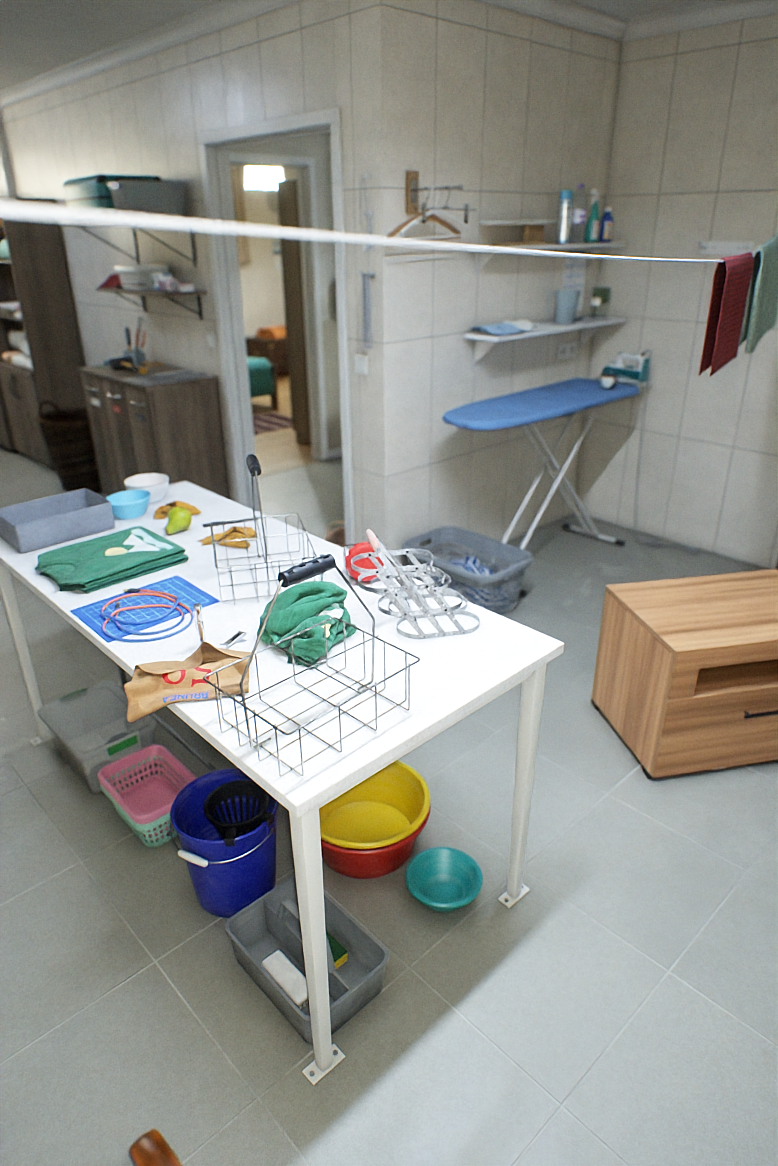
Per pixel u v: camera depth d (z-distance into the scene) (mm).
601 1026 1687
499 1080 1582
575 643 3251
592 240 3806
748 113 3355
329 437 5848
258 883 1948
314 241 5185
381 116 2838
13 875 2106
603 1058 1621
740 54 3305
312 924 1393
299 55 3049
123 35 3702
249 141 3515
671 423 4082
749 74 3304
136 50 3847
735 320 2367
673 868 2104
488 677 1554
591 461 4530
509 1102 1541
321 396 5650
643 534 4390
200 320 4222
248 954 1739
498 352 3742
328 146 5042
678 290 3833
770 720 2409
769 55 3226
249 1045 1657
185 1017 1718
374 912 1981
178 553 2105
